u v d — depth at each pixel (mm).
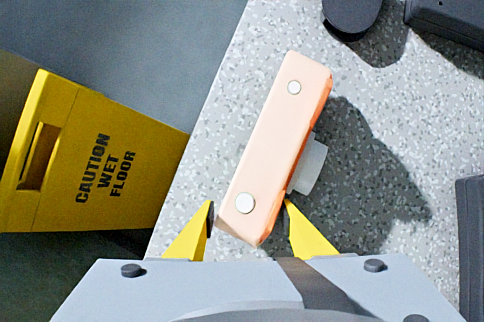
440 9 232
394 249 268
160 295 96
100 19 1228
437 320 78
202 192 278
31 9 1249
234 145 277
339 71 273
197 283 103
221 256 276
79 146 763
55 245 868
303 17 276
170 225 279
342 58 274
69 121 710
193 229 174
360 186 271
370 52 272
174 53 1209
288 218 196
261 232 214
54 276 725
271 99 215
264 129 215
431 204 267
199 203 278
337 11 253
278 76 216
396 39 271
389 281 99
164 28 1213
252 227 214
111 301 92
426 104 269
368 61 272
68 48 1234
